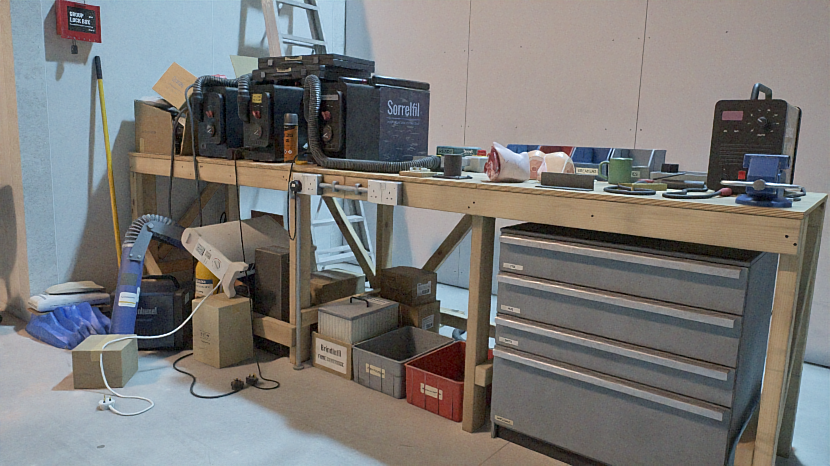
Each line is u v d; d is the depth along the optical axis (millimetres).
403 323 3025
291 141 2828
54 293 3185
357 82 2913
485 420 2359
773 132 1822
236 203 4131
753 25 3082
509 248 2071
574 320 1949
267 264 2933
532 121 3904
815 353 3063
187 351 2983
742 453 1671
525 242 1994
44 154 3225
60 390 2501
